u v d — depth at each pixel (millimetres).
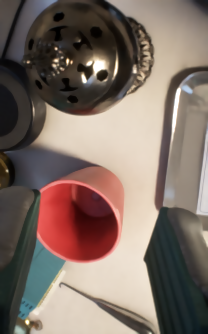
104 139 441
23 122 423
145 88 406
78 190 467
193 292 82
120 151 440
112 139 438
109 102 280
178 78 393
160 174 436
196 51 378
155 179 440
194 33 373
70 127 449
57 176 478
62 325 566
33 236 101
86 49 245
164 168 432
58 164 471
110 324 538
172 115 408
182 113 395
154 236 112
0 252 81
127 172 447
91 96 265
